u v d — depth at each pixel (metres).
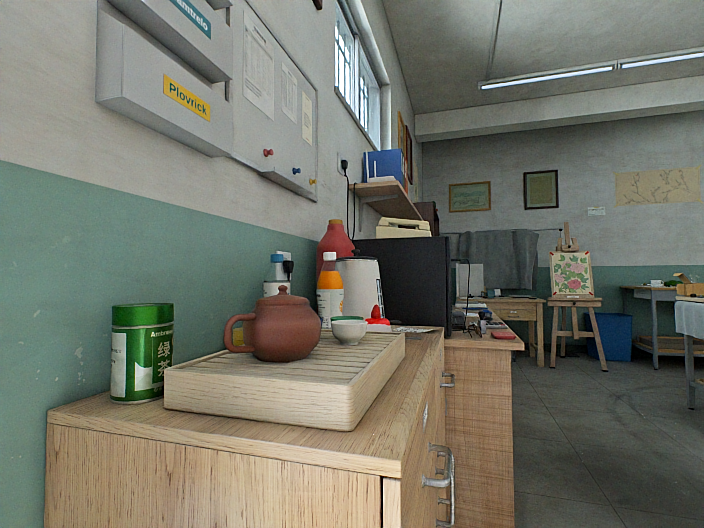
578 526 1.366
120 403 0.460
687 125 4.249
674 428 2.243
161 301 0.619
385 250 1.308
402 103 3.404
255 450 0.356
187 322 0.677
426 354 0.752
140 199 0.581
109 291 0.527
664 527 1.358
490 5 2.584
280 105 1.034
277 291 0.826
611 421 2.357
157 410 0.439
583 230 4.528
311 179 1.229
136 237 0.573
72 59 0.483
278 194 1.030
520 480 1.678
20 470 0.418
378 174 1.888
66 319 0.469
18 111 0.423
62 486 0.431
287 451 0.346
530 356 4.264
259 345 0.477
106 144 0.528
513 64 3.301
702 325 2.275
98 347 0.510
